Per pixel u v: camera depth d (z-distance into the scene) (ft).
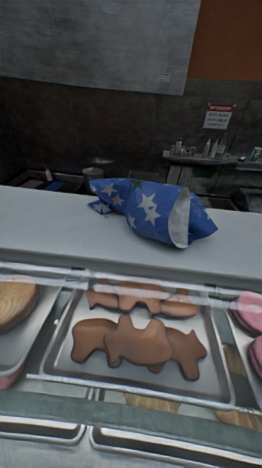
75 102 6.755
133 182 0.909
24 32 3.512
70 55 3.618
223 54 5.636
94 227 1.052
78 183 8.494
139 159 7.816
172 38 3.338
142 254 0.898
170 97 6.367
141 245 0.952
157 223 0.797
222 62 5.740
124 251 0.907
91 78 3.792
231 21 5.252
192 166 7.786
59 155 8.084
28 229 0.996
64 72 3.785
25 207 1.172
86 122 7.126
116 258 0.864
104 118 6.971
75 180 8.503
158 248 0.943
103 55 3.562
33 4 3.294
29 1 3.280
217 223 1.176
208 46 5.561
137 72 3.657
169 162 7.371
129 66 3.616
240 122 6.639
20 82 6.588
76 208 1.208
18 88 6.705
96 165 8.191
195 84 6.102
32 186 7.840
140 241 0.978
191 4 3.100
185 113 6.613
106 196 1.043
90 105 6.759
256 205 7.298
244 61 5.694
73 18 3.326
